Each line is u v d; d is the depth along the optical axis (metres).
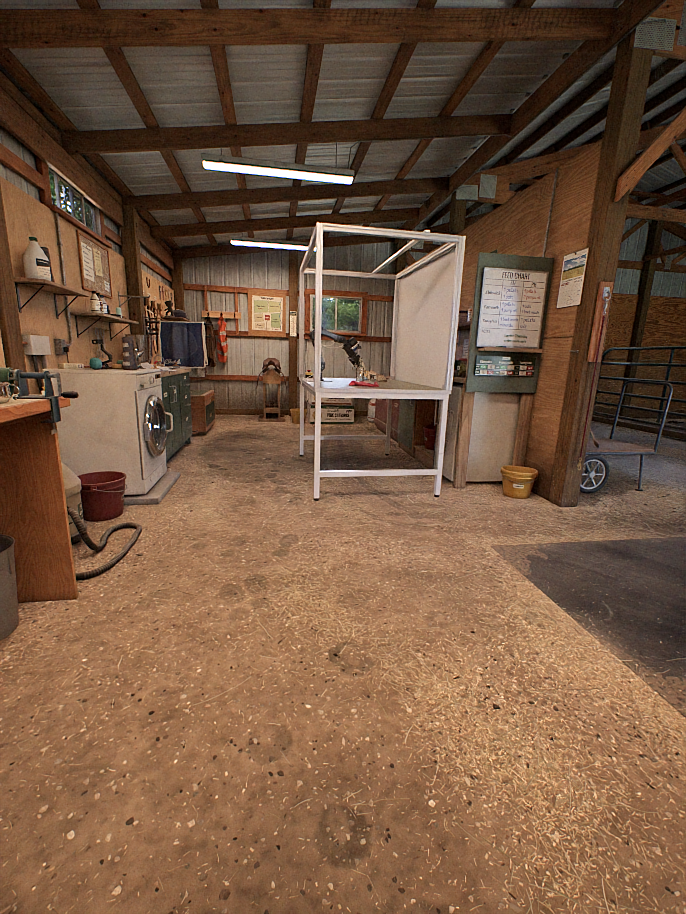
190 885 0.822
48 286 2.608
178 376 4.101
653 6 2.249
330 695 1.294
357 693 1.305
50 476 1.616
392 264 7.154
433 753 1.114
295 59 2.690
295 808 0.968
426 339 3.483
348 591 1.877
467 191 4.770
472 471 3.506
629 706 1.290
